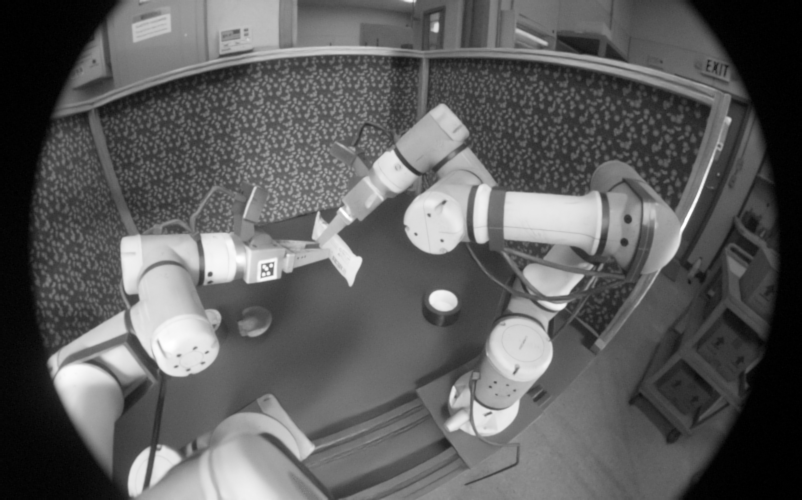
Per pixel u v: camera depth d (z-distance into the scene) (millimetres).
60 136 281
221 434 162
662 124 330
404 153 356
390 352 565
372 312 660
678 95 277
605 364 1252
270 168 885
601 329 576
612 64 353
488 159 826
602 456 802
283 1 697
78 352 92
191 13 489
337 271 781
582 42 1315
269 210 969
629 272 189
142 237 190
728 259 764
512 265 263
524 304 369
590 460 803
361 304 680
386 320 641
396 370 528
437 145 338
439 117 325
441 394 440
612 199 191
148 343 142
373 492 292
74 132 336
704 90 212
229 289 682
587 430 938
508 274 797
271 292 690
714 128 223
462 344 587
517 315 355
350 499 278
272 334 576
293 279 741
